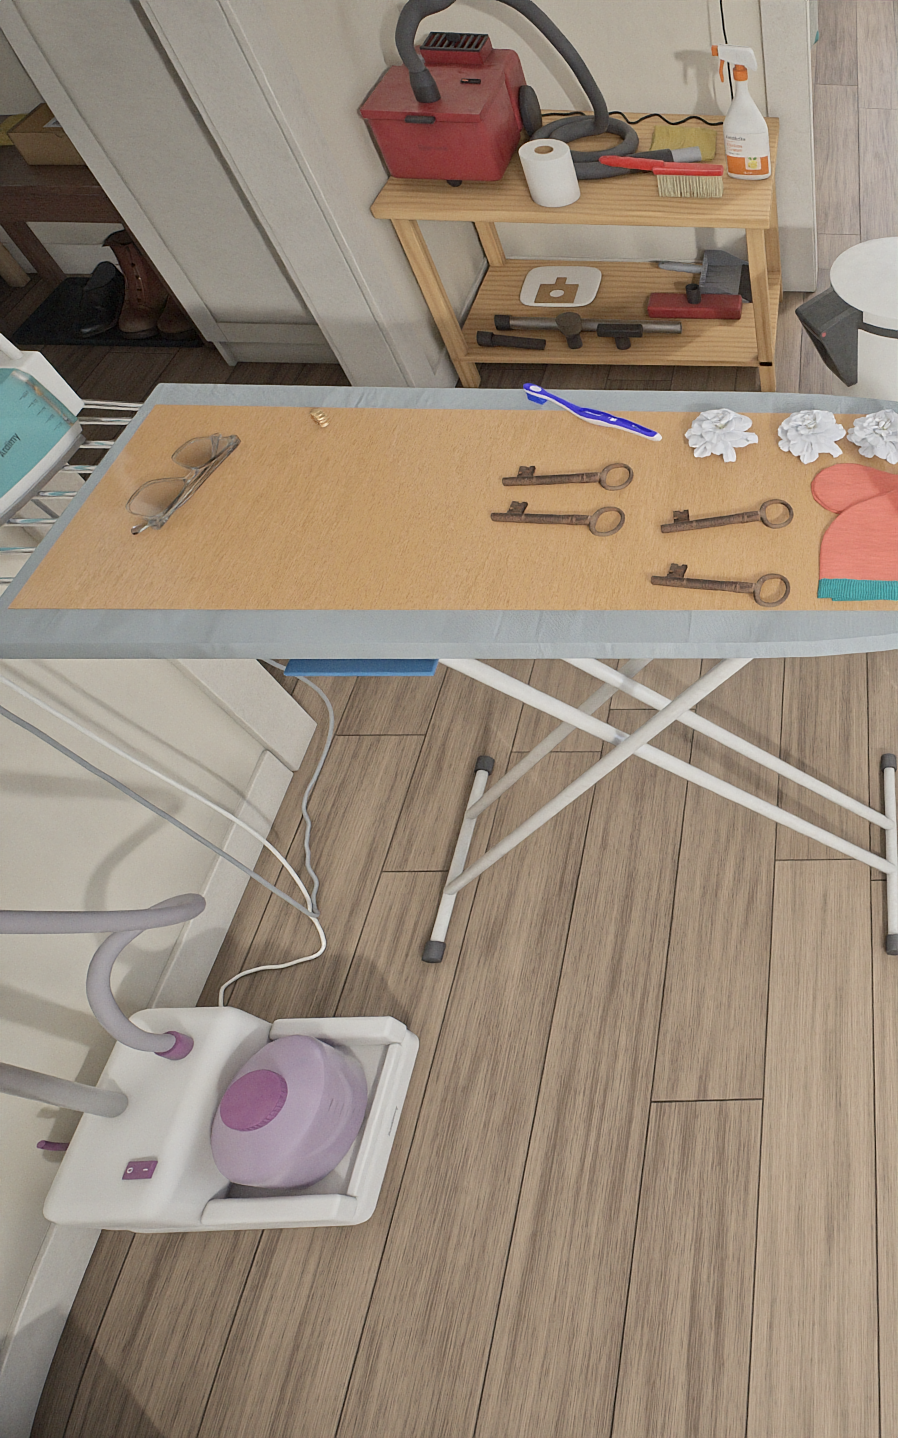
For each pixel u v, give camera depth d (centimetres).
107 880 128.0
